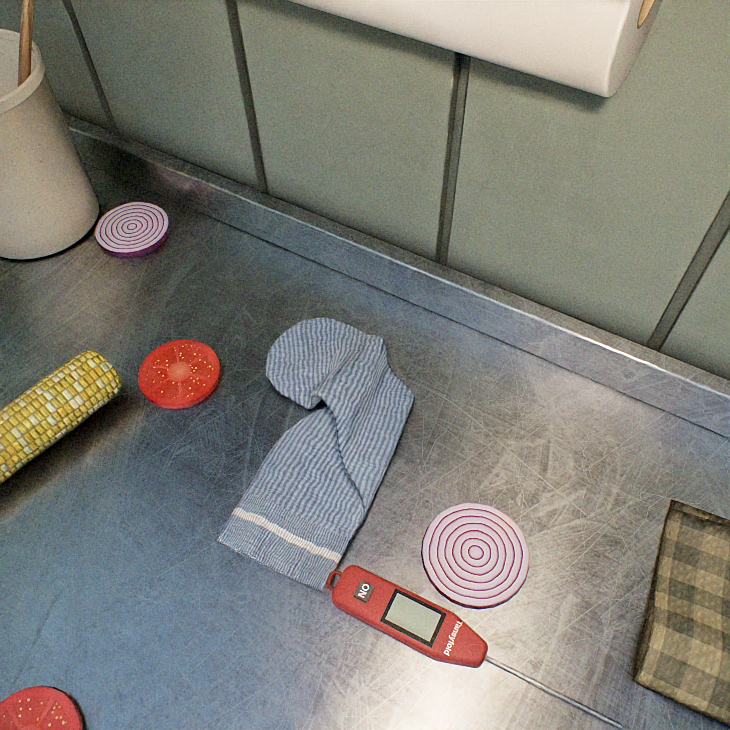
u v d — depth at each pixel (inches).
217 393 23.86
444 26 12.69
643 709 18.05
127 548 20.70
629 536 20.76
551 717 17.96
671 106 16.54
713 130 16.45
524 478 21.89
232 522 20.95
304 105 22.71
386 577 20.12
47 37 27.13
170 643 19.12
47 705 17.99
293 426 23.07
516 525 20.65
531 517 21.14
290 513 21.07
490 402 23.54
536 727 17.83
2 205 25.13
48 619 19.52
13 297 26.48
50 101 24.54
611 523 21.00
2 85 26.49
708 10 14.64
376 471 21.52
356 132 22.41
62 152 25.61
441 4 12.25
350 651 18.95
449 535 20.50
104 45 25.70
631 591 19.81
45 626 19.41
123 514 21.32
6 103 22.52
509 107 18.83
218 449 22.60
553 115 18.32
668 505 21.32
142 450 22.60
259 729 17.87
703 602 19.10
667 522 20.83
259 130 24.75
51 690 18.20
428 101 20.06
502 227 22.18
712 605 19.06
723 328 20.61
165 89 25.76
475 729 17.82
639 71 16.32
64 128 25.71
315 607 19.64
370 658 18.84
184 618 19.50
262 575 20.19
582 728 17.81
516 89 18.32
